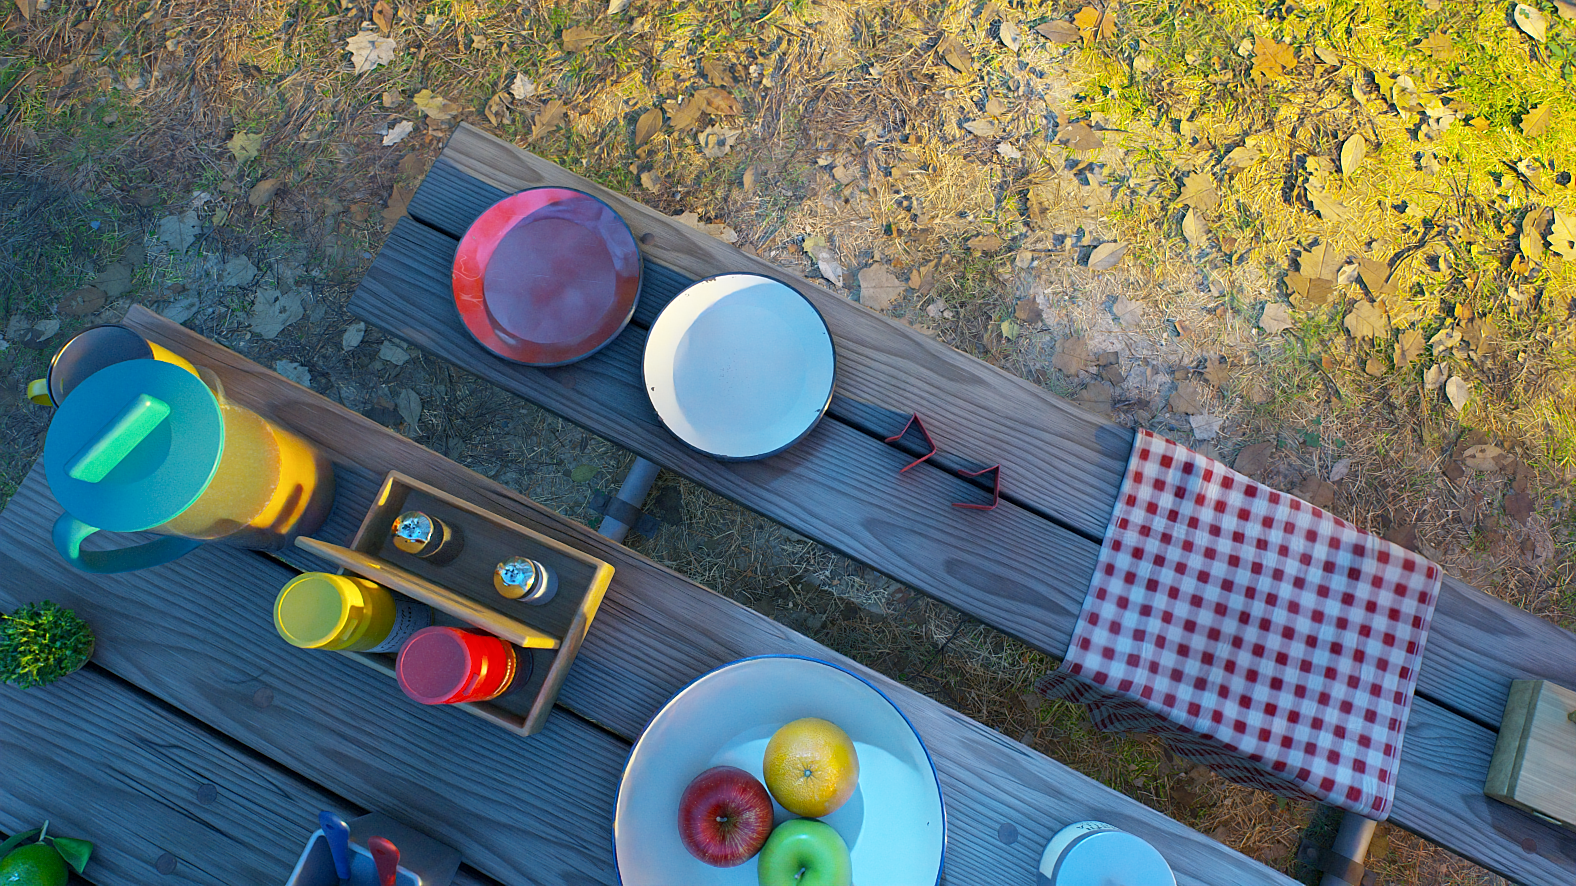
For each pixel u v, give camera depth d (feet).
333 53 6.030
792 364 4.090
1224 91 5.974
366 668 2.869
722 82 5.982
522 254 4.192
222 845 2.768
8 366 5.607
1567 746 3.638
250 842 2.770
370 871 2.741
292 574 2.930
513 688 2.716
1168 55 6.027
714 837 2.564
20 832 2.775
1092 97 5.970
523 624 2.714
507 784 2.802
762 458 3.957
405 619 2.653
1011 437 4.054
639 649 2.880
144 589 2.917
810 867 2.570
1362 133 5.911
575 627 2.735
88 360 2.906
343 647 2.421
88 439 2.293
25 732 2.832
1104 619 3.895
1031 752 2.821
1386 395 5.574
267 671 2.868
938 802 2.578
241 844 2.768
